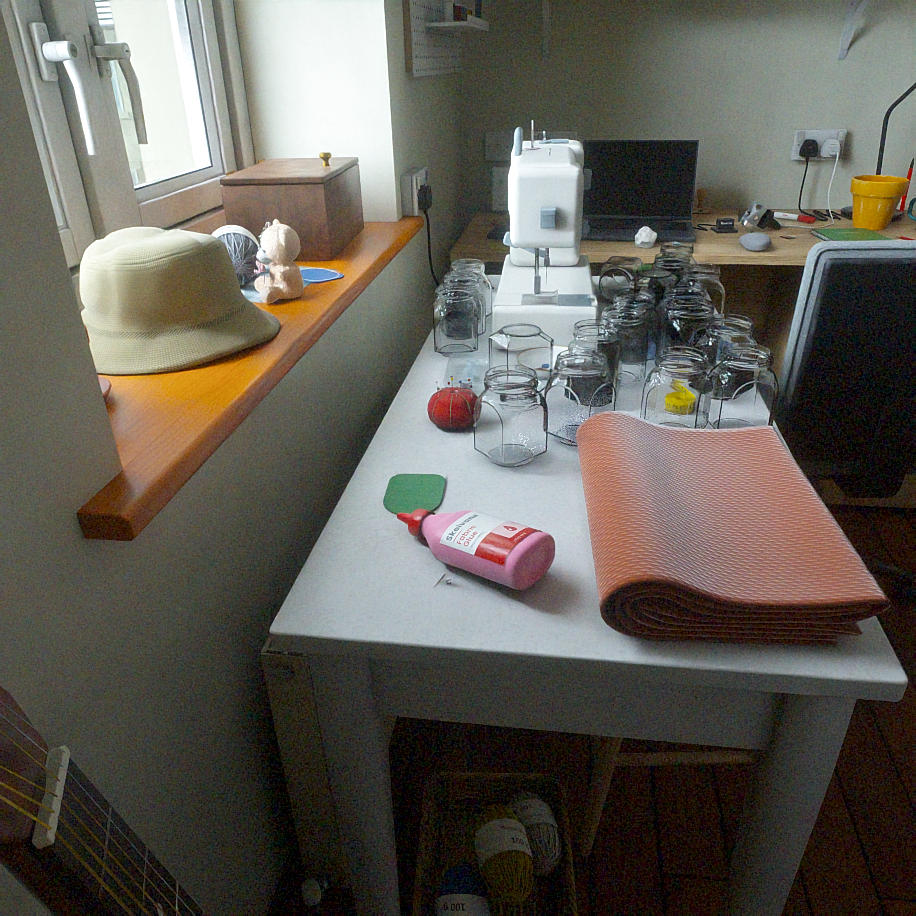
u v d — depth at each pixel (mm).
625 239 1973
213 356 860
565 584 688
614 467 754
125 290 845
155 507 614
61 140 1002
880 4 2076
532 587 685
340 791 768
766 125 2262
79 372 579
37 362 532
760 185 2343
